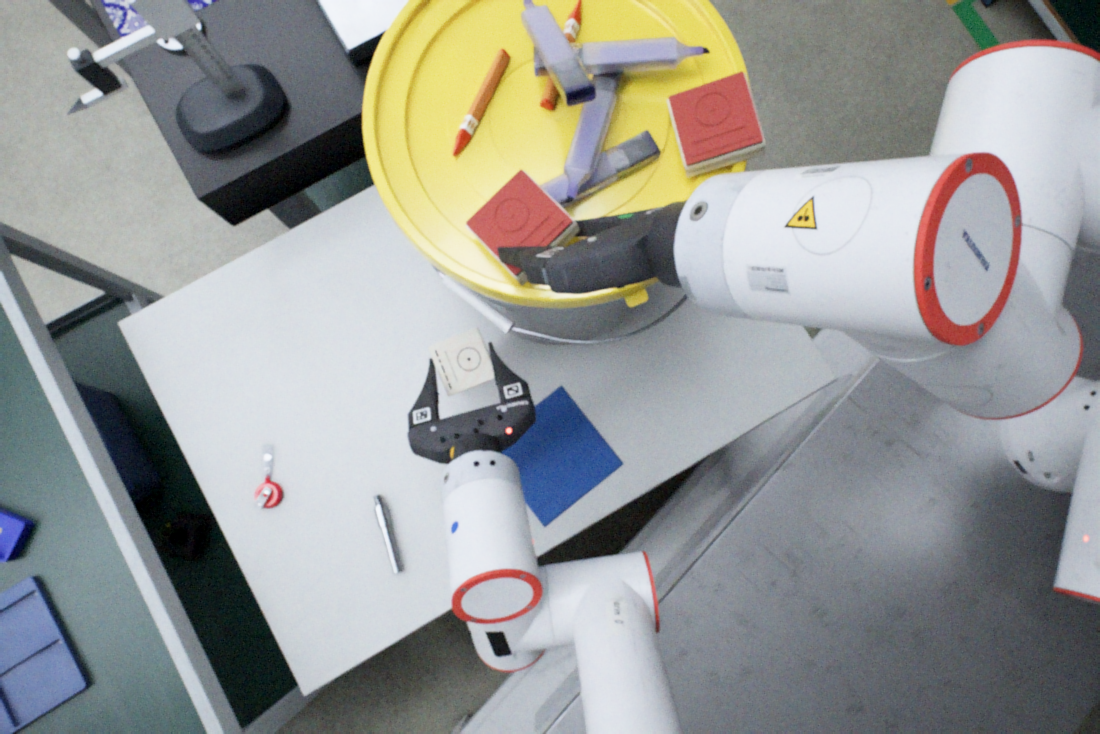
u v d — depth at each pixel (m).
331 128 0.903
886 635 0.910
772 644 0.909
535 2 0.631
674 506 1.528
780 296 0.347
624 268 0.429
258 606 1.155
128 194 1.785
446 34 0.627
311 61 0.916
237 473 0.939
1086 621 0.911
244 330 0.967
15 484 0.869
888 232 0.293
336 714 1.603
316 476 0.938
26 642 0.839
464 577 0.612
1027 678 0.902
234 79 0.852
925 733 0.893
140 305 1.205
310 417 0.949
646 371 0.956
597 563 0.723
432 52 0.625
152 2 0.699
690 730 0.894
